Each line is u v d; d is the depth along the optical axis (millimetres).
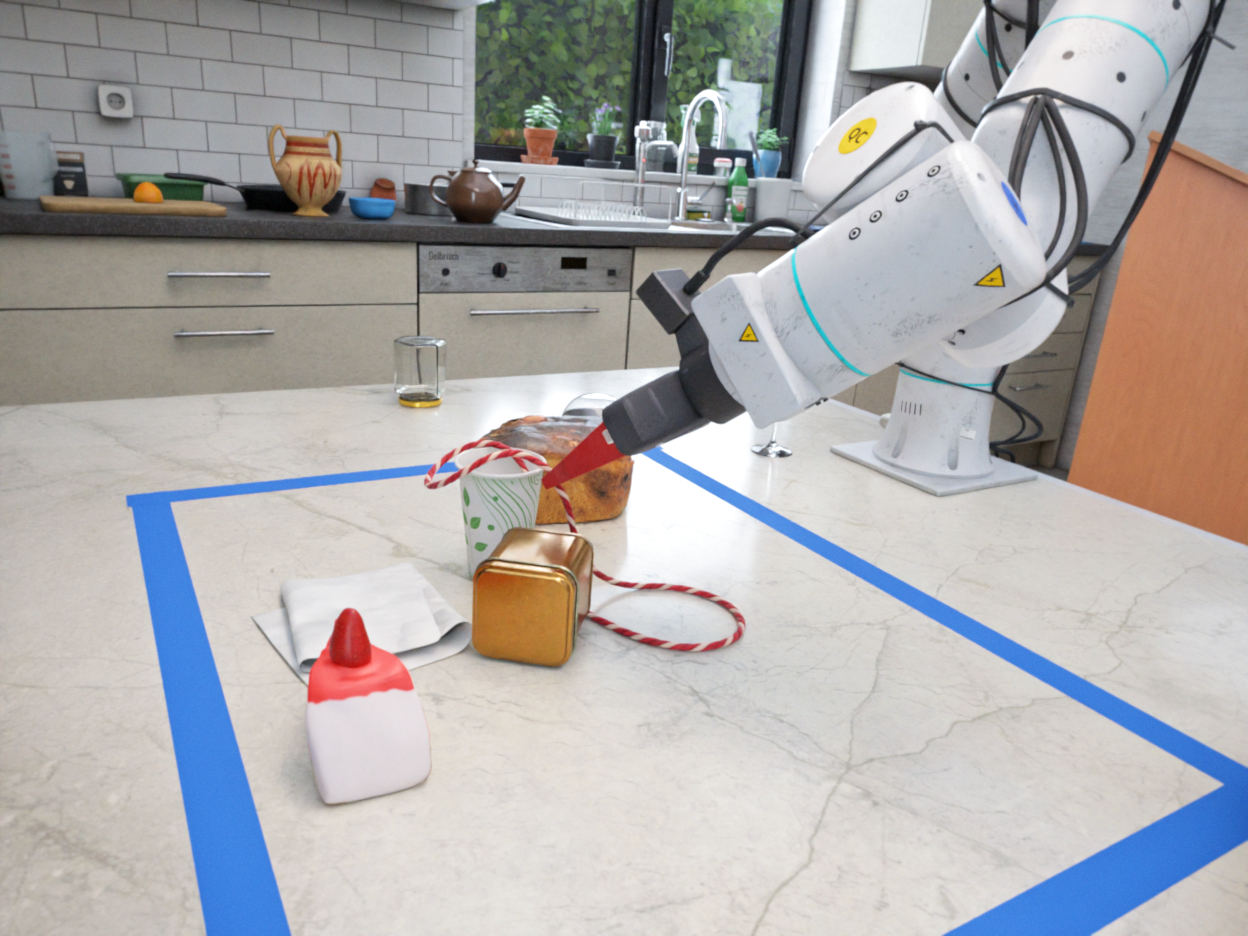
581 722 602
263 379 2030
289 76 2375
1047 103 616
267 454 1084
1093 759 600
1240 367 2042
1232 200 1973
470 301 2216
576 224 2379
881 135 567
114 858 463
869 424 1408
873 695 658
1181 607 838
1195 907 479
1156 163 768
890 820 529
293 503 940
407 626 675
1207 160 1954
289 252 1970
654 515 974
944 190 491
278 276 1975
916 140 549
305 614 681
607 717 610
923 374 1133
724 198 3170
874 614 783
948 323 527
